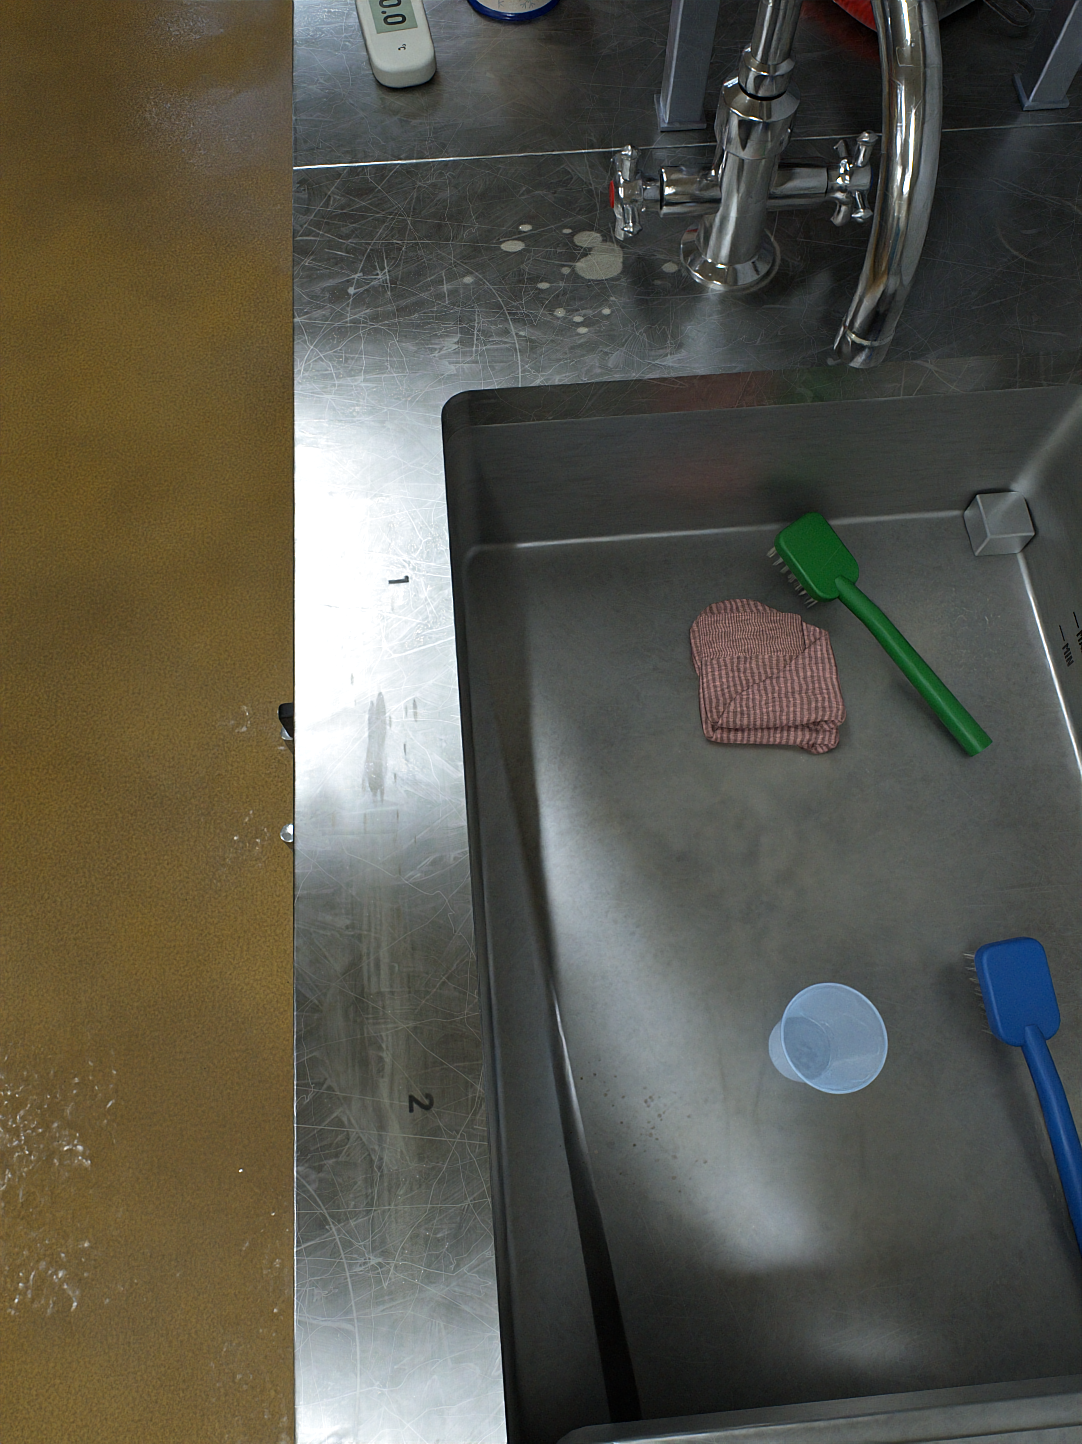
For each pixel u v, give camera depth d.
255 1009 1.458
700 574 0.930
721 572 0.931
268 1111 1.409
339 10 0.889
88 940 1.492
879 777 0.861
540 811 0.848
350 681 0.660
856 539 0.944
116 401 1.838
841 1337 0.712
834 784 0.858
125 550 1.727
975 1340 0.712
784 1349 0.709
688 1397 0.699
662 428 0.804
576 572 0.930
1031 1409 0.515
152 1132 1.399
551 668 0.895
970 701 0.886
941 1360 0.708
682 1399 0.698
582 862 0.833
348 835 0.623
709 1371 0.704
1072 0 0.777
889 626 0.866
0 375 1.857
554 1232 0.735
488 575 0.928
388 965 0.595
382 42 0.846
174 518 1.751
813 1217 0.739
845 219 0.764
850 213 0.763
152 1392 1.289
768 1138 0.758
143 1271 1.338
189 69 2.146
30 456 1.794
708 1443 0.508
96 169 2.041
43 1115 1.406
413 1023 0.583
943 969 0.804
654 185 0.722
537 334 0.763
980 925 0.816
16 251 1.963
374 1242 0.543
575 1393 0.699
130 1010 1.457
